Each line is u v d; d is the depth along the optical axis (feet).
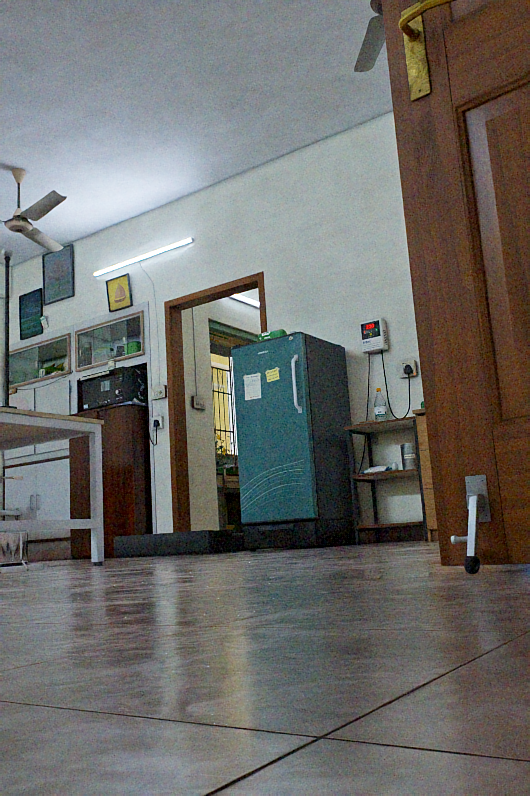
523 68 4.257
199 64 15.118
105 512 20.293
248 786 0.807
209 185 20.287
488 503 4.119
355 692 1.246
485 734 0.948
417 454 14.731
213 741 0.998
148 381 20.744
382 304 16.808
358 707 1.138
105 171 19.173
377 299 16.898
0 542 10.776
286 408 15.378
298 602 2.990
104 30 13.947
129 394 20.477
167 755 0.946
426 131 4.642
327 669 1.473
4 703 1.342
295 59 15.155
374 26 12.634
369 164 17.452
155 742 1.012
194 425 21.186
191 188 20.392
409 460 15.095
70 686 1.468
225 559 10.413
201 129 17.506
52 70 15.010
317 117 17.315
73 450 21.333
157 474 20.157
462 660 1.477
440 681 1.290
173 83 15.688
